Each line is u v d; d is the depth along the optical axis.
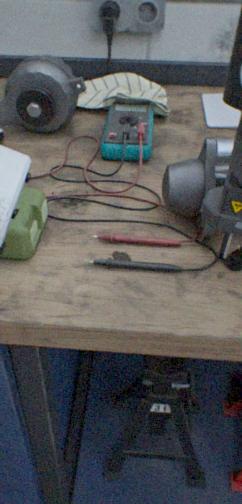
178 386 0.980
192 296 0.525
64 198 0.678
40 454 0.781
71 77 0.803
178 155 0.783
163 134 0.845
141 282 0.542
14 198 0.222
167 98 0.978
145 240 0.590
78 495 1.043
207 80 1.023
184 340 0.487
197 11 0.953
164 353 0.504
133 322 0.494
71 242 0.599
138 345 0.499
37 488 0.851
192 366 1.316
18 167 0.229
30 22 0.996
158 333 0.484
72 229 0.620
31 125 0.797
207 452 1.122
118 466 1.069
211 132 0.853
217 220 0.505
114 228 0.623
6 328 0.500
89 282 0.541
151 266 0.551
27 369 0.618
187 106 0.945
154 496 1.042
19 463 0.770
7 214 0.221
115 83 0.966
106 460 1.105
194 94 0.996
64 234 0.612
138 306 0.512
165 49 1.007
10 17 0.992
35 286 0.535
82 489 1.053
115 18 0.909
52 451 0.770
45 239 0.603
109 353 1.349
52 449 0.765
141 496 1.042
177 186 0.584
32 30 1.006
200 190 0.578
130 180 0.719
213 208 0.506
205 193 0.574
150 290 0.532
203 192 0.579
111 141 0.744
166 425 1.175
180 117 0.903
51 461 0.795
